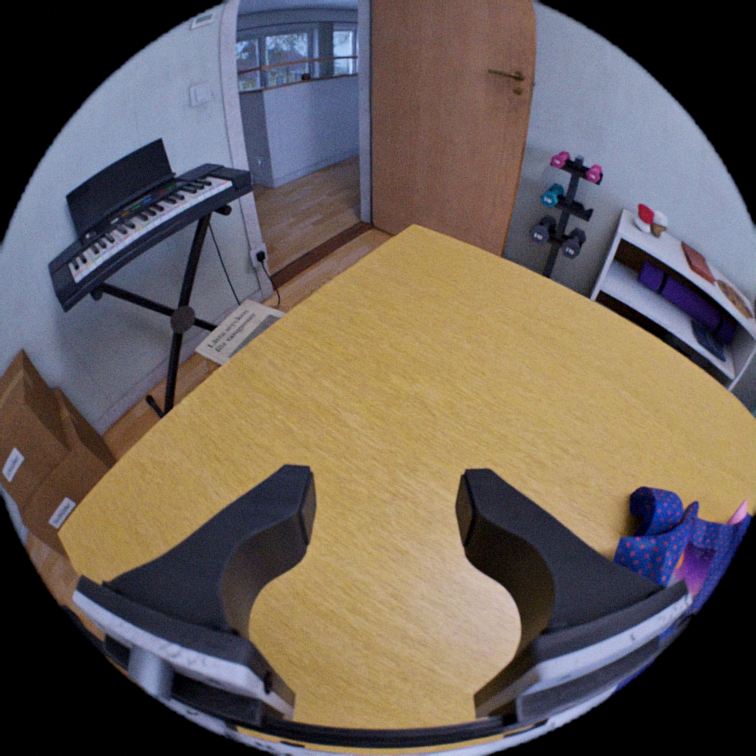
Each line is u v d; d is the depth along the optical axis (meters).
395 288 0.564
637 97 0.814
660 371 0.460
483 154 1.396
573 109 1.103
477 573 0.300
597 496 0.342
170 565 0.065
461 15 0.897
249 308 0.981
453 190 1.634
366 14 1.141
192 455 0.375
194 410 0.415
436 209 1.779
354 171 2.892
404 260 0.615
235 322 0.945
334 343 0.487
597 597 0.058
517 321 0.520
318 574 0.300
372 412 0.418
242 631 0.066
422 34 1.092
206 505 0.338
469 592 0.288
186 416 0.409
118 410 1.252
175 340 1.108
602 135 1.102
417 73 1.284
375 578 0.299
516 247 1.805
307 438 0.395
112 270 0.702
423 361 0.468
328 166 3.003
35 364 0.817
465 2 0.809
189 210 0.813
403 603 0.283
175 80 0.745
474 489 0.099
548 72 1.032
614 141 1.082
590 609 0.055
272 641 0.253
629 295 1.264
